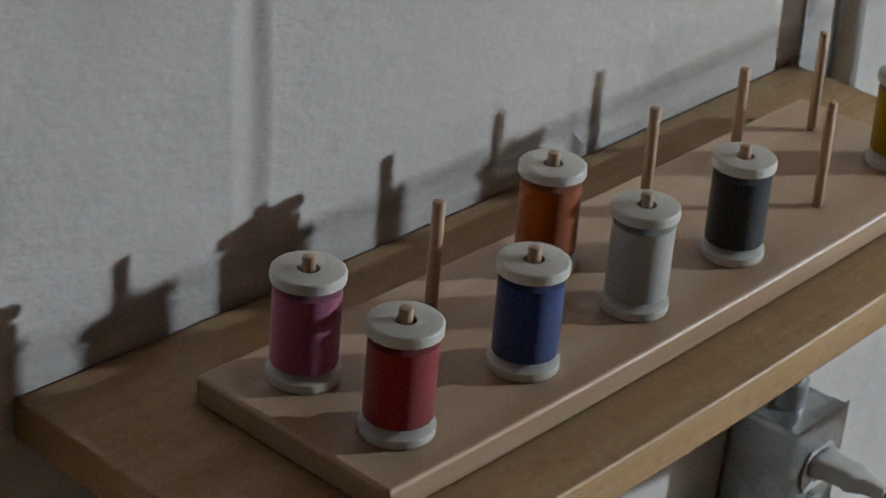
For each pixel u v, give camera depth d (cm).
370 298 83.0
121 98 75.1
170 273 79.7
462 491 70.3
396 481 68.9
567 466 71.5
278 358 74.2
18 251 74.3
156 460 72.5
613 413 74.6
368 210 86.2
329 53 81.5
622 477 72.3
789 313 81.0
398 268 85.3
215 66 77.7
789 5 103.4
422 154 87.3
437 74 86.2
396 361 69.4
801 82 102.7
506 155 91.2
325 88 82.0
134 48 74.7
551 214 80.8
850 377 123.1
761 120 95.6
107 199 76.3
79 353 78.0
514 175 92.1
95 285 77.3
